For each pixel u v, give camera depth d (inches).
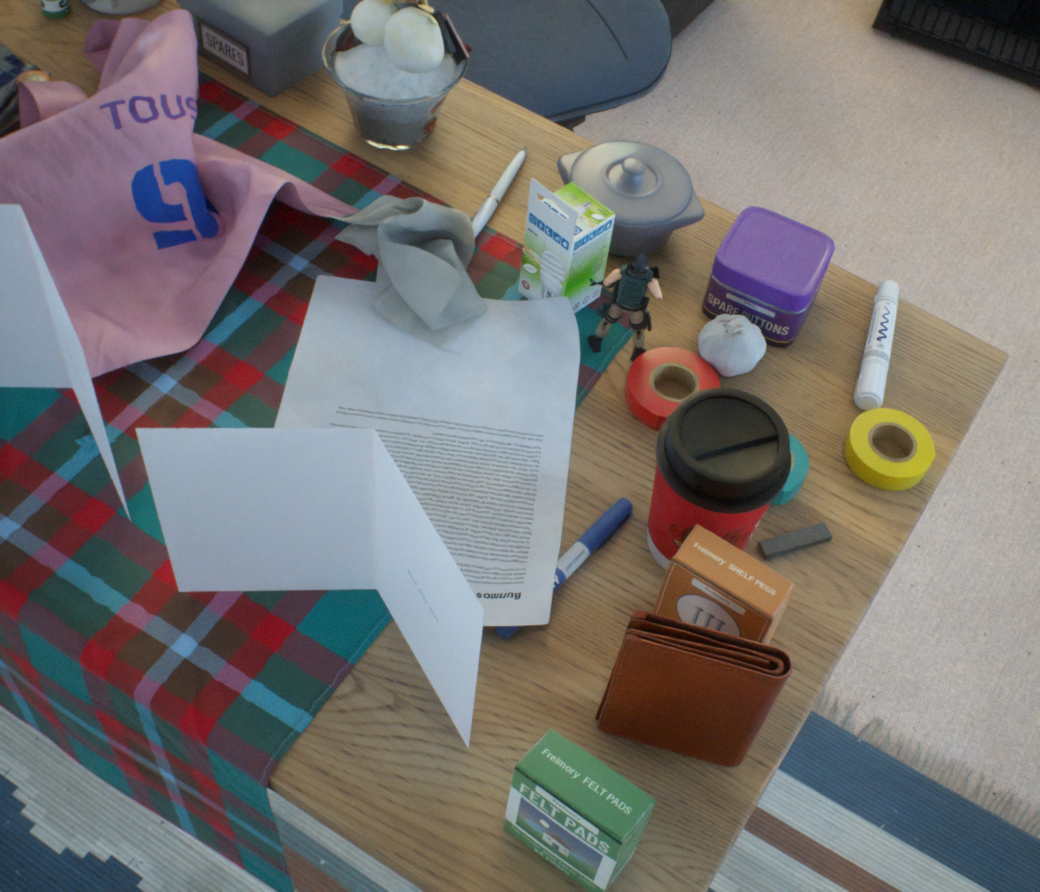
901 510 37.96
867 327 42.10
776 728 33.34
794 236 40.59
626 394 38.79
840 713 67.10
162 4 47.06
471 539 35.36
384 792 30.96
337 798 30.71
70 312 37.54
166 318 38.26
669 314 41.25
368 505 30.82
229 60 44.79
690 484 32.14
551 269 38.96
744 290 39.70
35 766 59.52
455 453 36.95
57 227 37.97
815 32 101.72
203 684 31.81
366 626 33.42
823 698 67.48
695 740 31.82
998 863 63.16
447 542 35.20
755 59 98.55
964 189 92.93
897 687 68.43
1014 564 74.12
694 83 95.79
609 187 41.13
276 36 42.82
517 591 34.24
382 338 39.04
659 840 31.18
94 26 43.35
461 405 37.91
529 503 36.29
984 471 77.83
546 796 27.81
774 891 60.91
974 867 62.89
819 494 37.89
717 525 32.97
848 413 39.85
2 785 58.76
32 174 37.41
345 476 29.76
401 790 31.05
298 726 31.57
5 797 58.46
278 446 28.58
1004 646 70.80
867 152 93.83
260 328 38.67
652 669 29.56
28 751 59.88
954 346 42.14
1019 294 87.29
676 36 94.81
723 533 33.35
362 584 33.81
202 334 37.38
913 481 38.18
